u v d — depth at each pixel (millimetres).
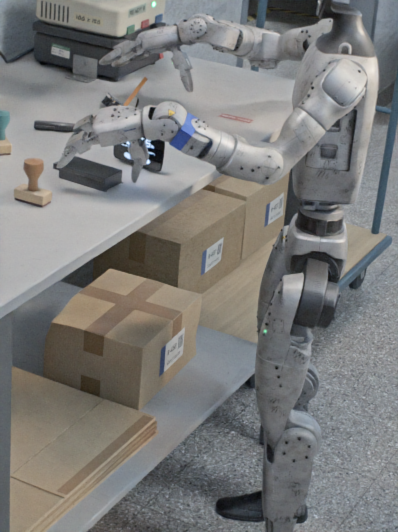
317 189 2471
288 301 2478
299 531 2968
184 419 2883
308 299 2475
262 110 2755
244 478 3139
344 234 2555
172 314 2971
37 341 3140
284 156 2294
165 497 3045
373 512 3054
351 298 4041
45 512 2469
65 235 2126
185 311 3003
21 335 3160
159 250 3446
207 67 2995
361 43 2381
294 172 2488
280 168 2291
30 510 2470
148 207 2253
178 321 2978
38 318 3242
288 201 2997
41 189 2230
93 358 2895
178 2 3812
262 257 3845
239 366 3109
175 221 3531
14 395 2831
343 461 3236
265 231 3900
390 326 3895
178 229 3485
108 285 3077
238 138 2264
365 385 3576
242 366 3111
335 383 3573
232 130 2631
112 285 3079
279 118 2719
